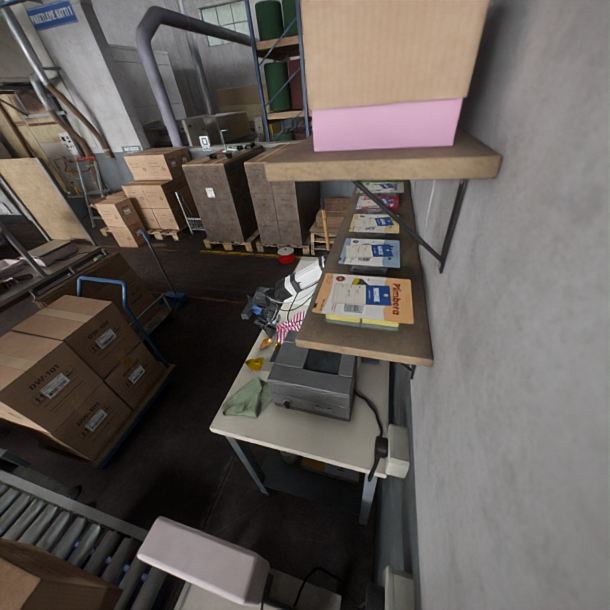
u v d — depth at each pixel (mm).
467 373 270
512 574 164
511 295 197
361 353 448
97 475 1591
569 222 143
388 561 706
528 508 155
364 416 900
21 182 2111
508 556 170
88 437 1433
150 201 4057
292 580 836
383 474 763
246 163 2964
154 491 1500
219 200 3359
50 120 4663
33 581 568
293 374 851
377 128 292
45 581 577
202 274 3359
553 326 148
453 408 302
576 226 138
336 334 474
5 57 3759
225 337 2430
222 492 1469
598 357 117
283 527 1328
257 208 3287
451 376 321
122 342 1588
